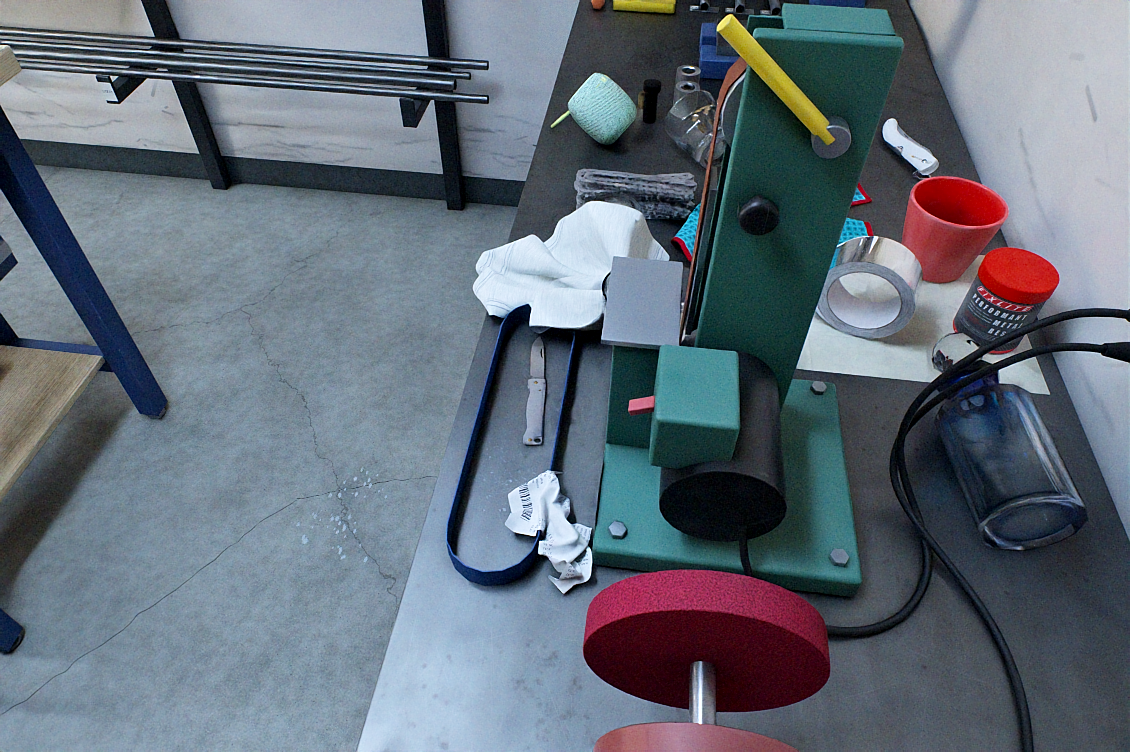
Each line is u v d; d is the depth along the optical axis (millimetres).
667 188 1008
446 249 2360
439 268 2298
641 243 908
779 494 588
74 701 1438
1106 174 825
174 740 1392
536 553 691
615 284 681
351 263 2311
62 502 1733
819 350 873
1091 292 829
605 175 1028
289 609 1564
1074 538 710
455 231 2422
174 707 1432
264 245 2367
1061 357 874
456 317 2154
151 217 2459
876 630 642
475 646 637
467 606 661
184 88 2304
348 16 2126
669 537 674
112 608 1563
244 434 1868
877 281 955
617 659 486
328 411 1919
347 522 1703
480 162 2411
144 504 1731
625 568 683
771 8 1483
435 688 613
